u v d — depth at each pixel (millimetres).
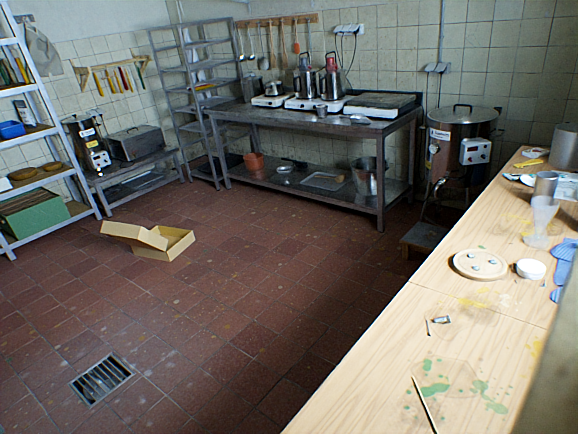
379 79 2964
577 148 1535
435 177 2499
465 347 886
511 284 1047
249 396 1833
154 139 3873
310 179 3440
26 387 2029
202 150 4865
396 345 913
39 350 2252
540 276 1046
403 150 3123
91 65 3651
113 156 3880
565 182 1498
